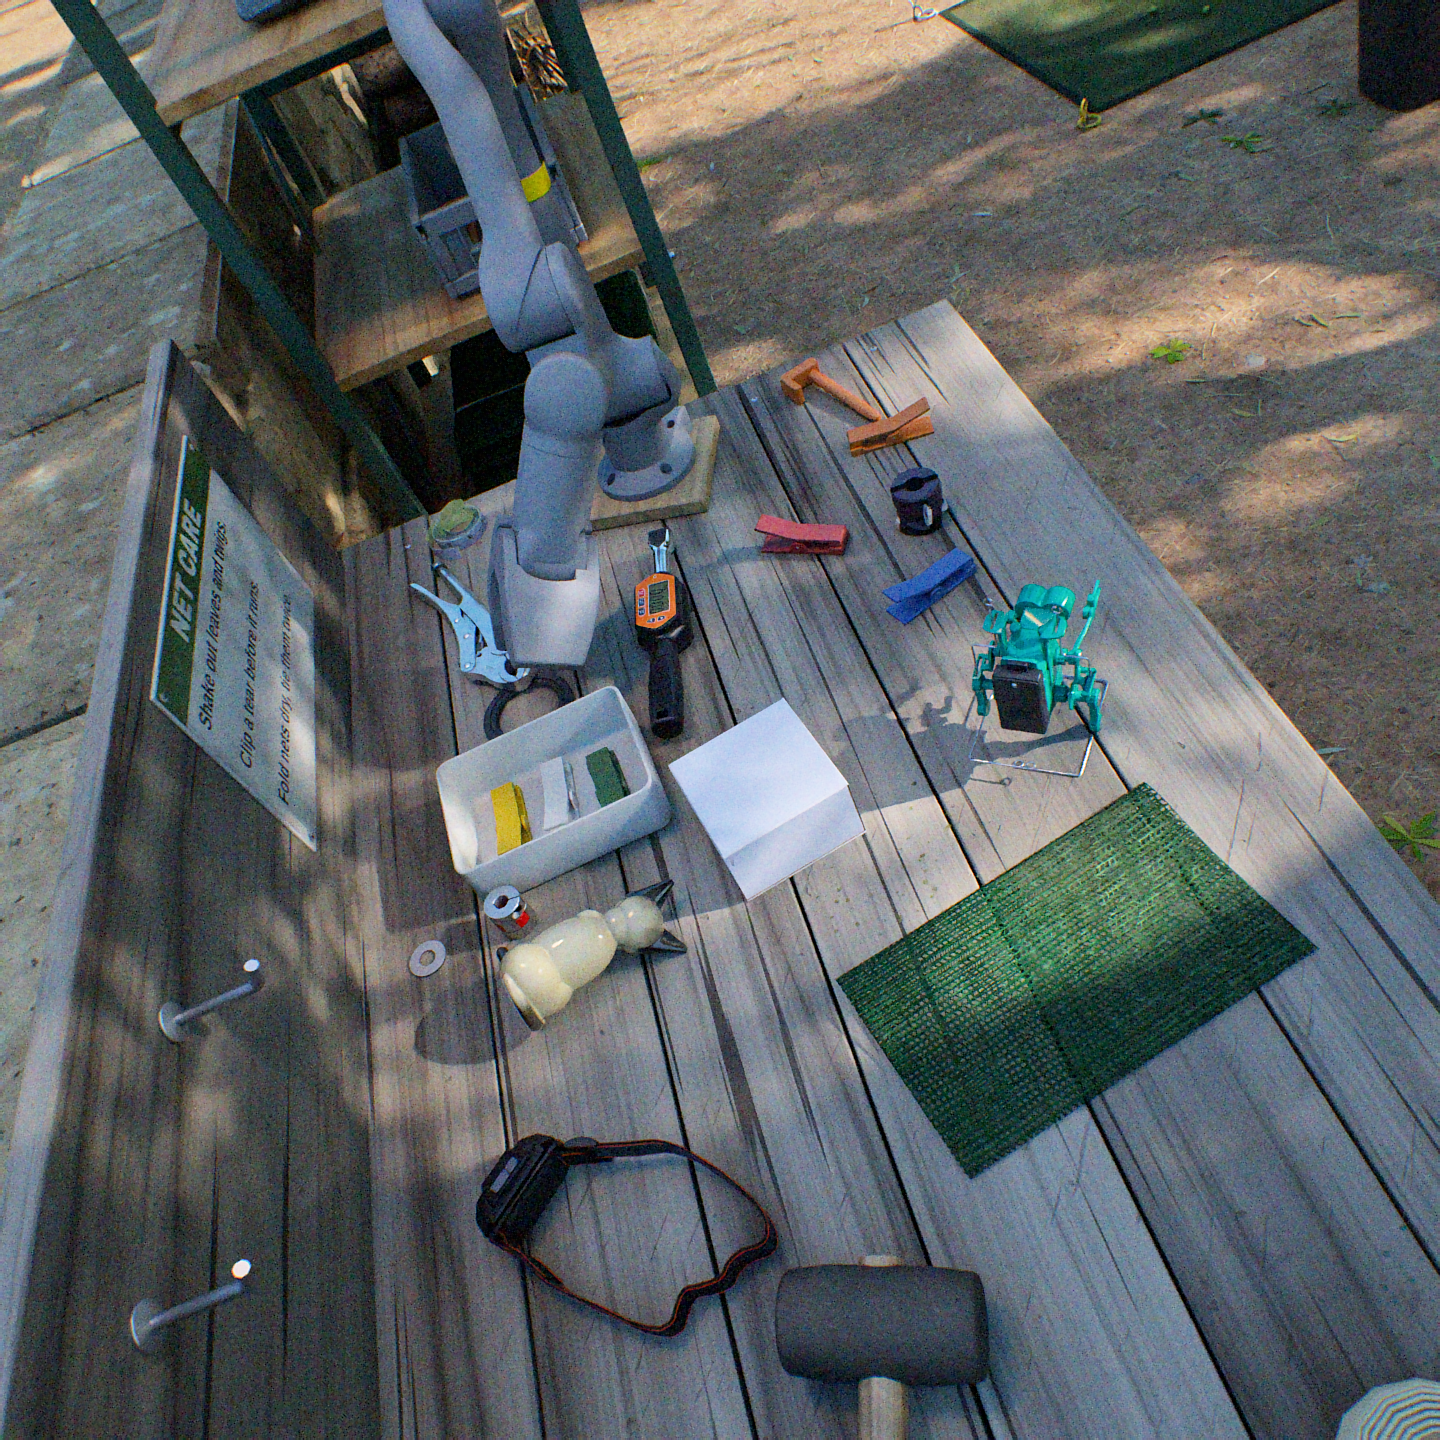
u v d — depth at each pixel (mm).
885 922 826
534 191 967
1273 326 2365
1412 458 2046
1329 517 2021
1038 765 867
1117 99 3076
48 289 1596
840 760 926
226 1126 687
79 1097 581
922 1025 772
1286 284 2432
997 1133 710
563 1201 772
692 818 935
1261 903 750
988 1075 737
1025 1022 752
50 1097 565
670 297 1562
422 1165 819
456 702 1107
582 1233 755
